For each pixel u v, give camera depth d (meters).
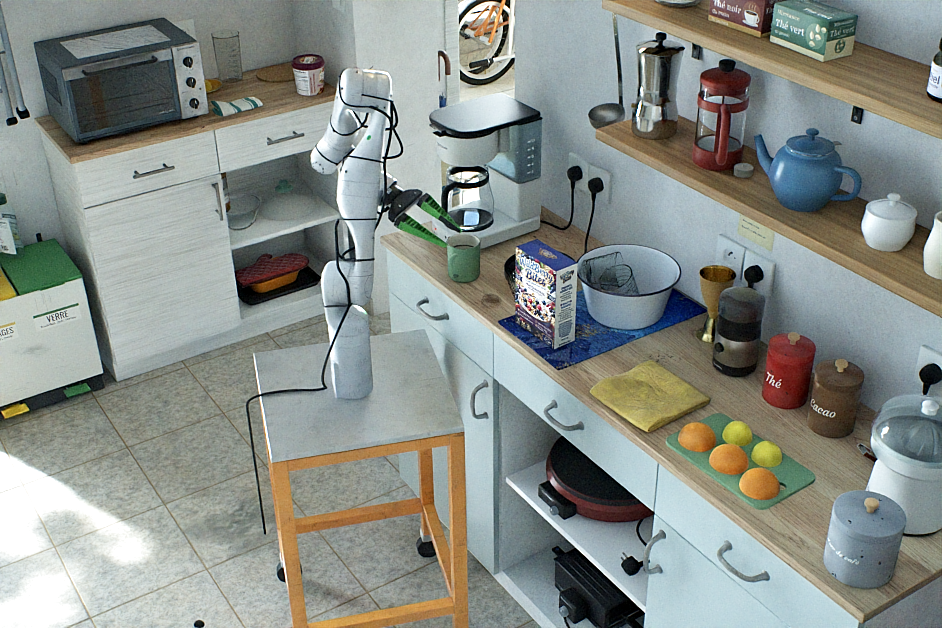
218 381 4.088
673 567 2.362
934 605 2.072
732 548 2.171
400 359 2.827
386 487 3.584
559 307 2.528
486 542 3.099
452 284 2.839
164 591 3.226
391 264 3.075
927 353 2.203
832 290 2.376
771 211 2.193
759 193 2.259
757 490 2.132
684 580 2.342
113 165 3.680
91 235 3.744
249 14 4.136
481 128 2.817
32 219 4.034
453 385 2.978
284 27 4.232
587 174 2.960
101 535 3.425
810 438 2.299
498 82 6.534
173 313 4.040
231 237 4.132
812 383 2.458
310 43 4.174
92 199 3.692
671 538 2.336
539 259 2.517
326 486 3.594
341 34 3.938
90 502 3.551
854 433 2.310
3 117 3.826
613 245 2.739
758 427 2.332
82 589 3.239
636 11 2.315
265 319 4.326
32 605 3.191
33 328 3.812
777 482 2.146
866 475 2.200
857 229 2.125
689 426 2.276
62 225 4.071
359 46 3.884
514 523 3.057
